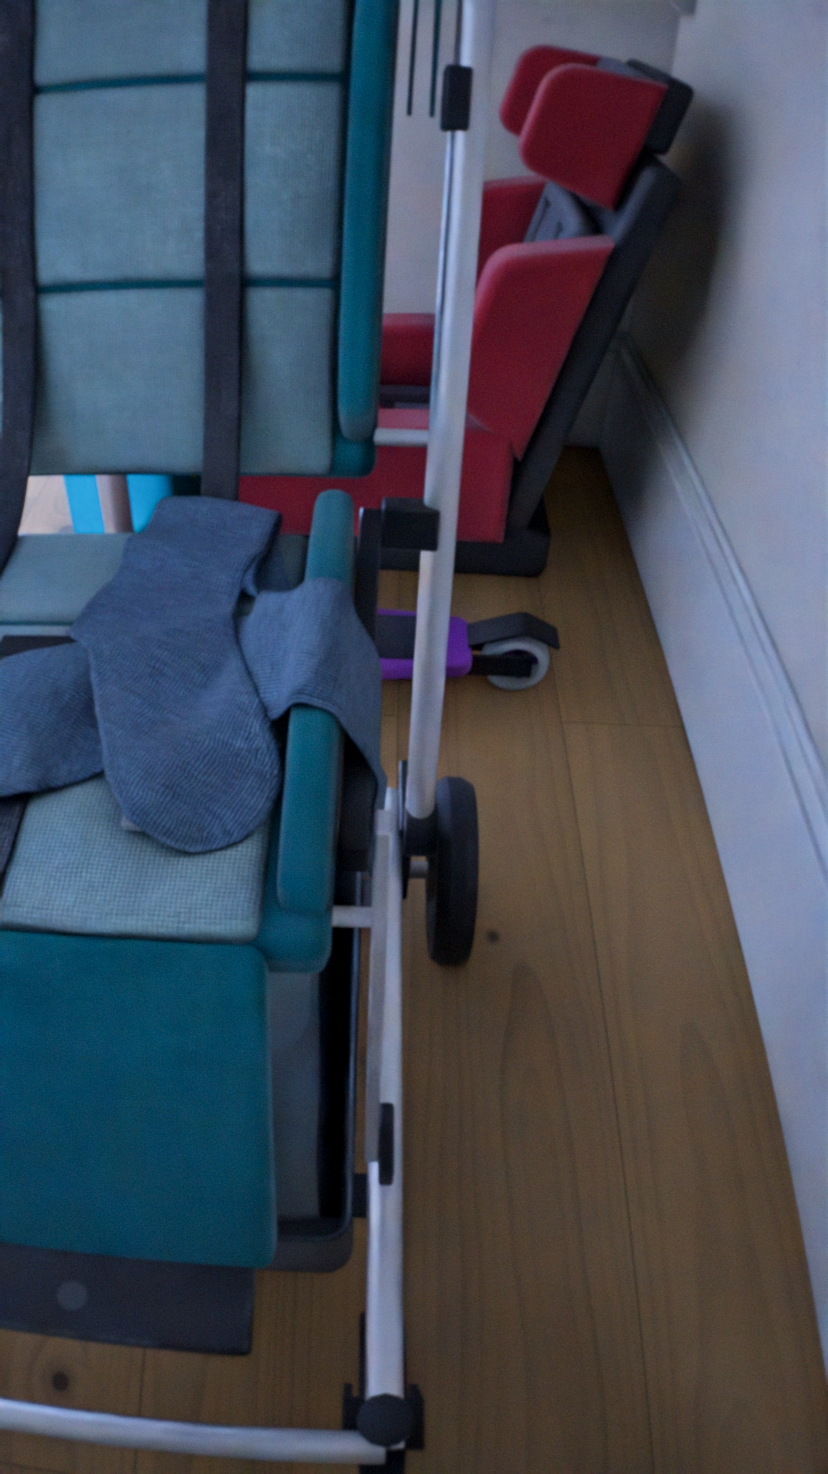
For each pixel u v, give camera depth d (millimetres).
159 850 408
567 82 857
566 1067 828
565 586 1325
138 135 482
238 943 387
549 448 1159
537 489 1203
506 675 1132
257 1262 413
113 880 396
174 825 408
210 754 434
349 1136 604
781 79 804
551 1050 839
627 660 1222
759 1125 793
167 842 404
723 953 921
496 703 1149
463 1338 656
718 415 1069
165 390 576
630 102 871
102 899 388
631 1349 653
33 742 430
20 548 559
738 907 942
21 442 566
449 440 577
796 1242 716
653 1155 771
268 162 498
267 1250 413
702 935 935
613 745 1113
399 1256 540
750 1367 641
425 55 1153
